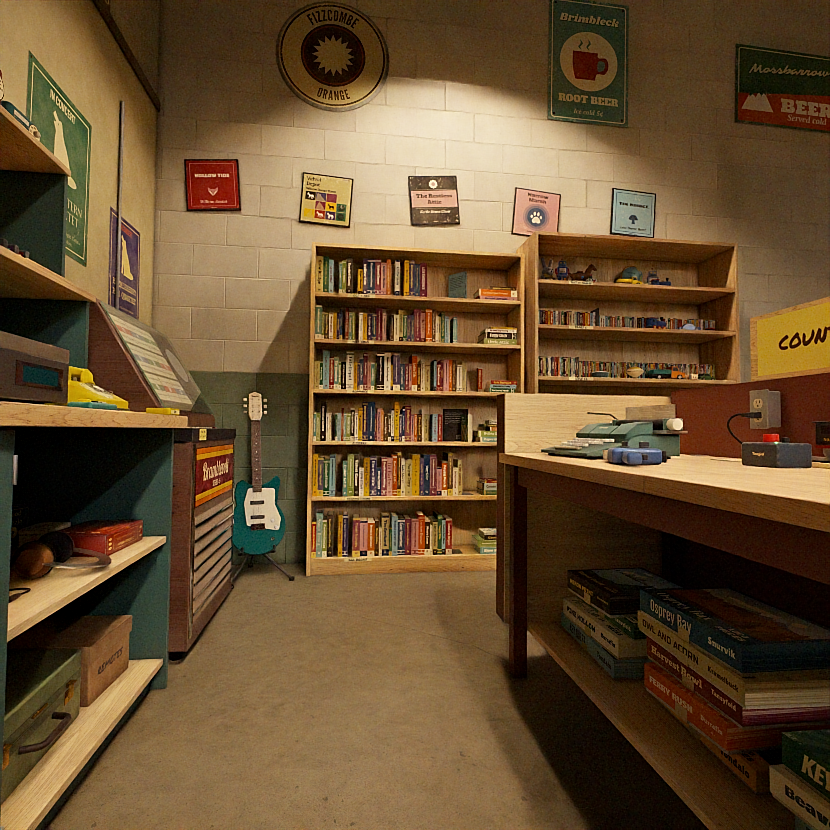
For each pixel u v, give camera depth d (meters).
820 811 0.822
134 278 3.034
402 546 3.213
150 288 3.288
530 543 1.946
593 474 1.201
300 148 3.479
